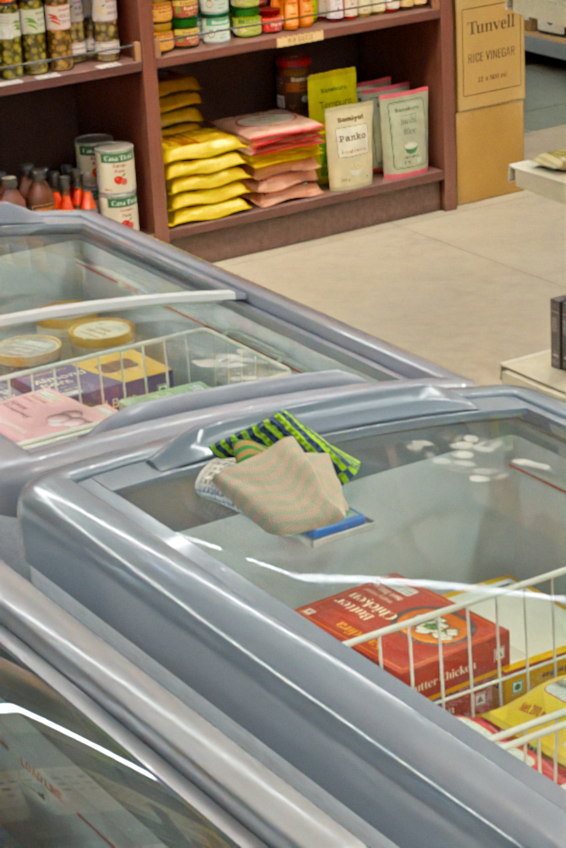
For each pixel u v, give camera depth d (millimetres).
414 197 6161
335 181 6012
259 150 5862
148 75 5576
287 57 6158
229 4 5813
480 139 6232
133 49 5548
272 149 5877
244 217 5854
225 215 5853
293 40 5777
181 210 5783
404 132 6082
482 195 6294
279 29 5797
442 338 5203
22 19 5422
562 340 4527
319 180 6092
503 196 6327
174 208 5759
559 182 4291
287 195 5945
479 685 2266
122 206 5660
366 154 6030
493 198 6312
